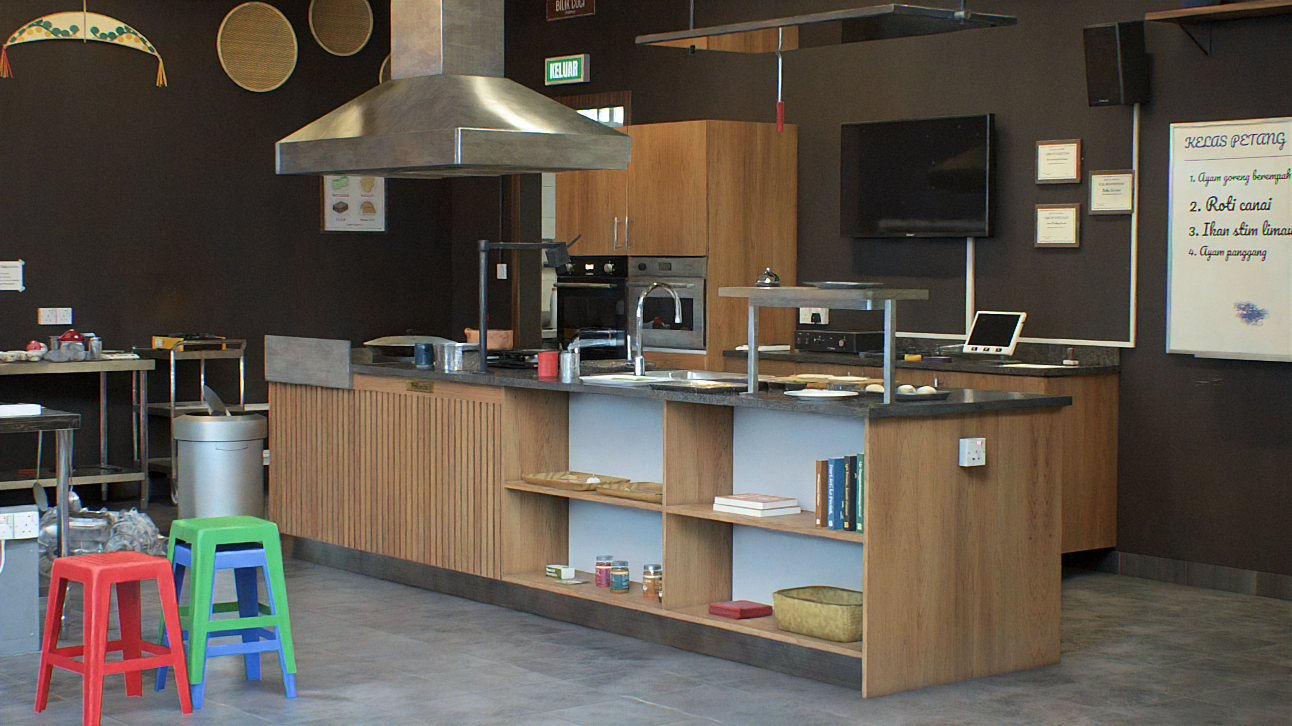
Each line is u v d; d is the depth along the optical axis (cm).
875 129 997.0
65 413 738.5
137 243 1169.4
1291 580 834.6
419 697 646.4
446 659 706.9
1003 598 685.6
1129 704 640.8
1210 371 862.5
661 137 1041.6
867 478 644.6
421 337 934.2
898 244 999.2
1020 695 653.0
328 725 607.8
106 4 1152.3
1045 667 697.5
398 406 855.8
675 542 725.8
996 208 950.5
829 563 704.1
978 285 960.3
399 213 1275.0
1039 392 871.6
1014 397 692.2
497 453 801.2
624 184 1065.9
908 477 655.5
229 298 1206.1
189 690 624.0
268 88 1212.7
